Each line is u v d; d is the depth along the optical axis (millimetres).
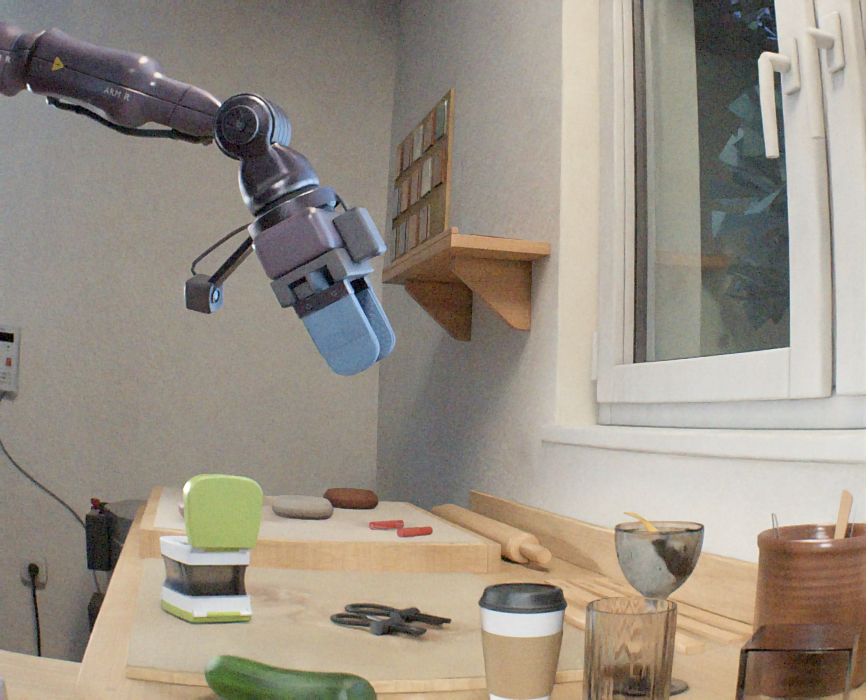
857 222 949
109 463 2546
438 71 2554
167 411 2648
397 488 2544
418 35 2852
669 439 1138
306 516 1373
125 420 2595
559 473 1494
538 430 1602
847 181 973
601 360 1520
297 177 648
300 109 2994
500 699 609
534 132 1781
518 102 1888
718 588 958
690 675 709
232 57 2950
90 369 2590
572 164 1642
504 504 1640
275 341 2813
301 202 636
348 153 3018
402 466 2508
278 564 1148
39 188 2644
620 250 1525
